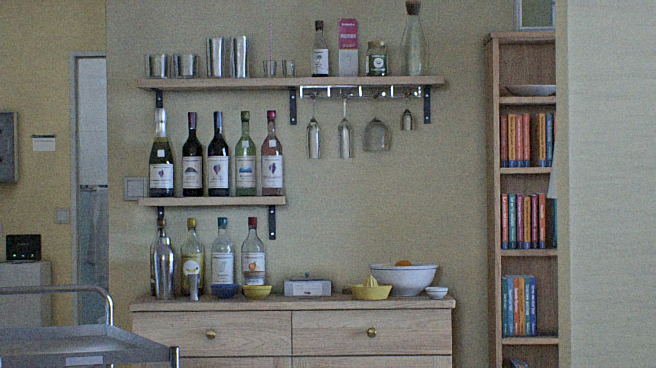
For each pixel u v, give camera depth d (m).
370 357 5.425
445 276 5.799
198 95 5.806
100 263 12.181
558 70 2.067
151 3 5.805
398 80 5.572
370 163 5.799
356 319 5.424
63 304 9.329
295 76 5.800
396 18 5.794
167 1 5.805
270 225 5.801
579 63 1.976
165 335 5.433
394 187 5.799
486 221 5.795
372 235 5.801
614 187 1.977
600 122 1.976
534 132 5.766
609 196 1.977
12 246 9.197
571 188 1.977
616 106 1.976
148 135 5.809
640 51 1.975
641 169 1.976
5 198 9.329
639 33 1.975
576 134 1.977
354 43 5.710
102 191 12.126
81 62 12.221
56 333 4.858
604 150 1.976
